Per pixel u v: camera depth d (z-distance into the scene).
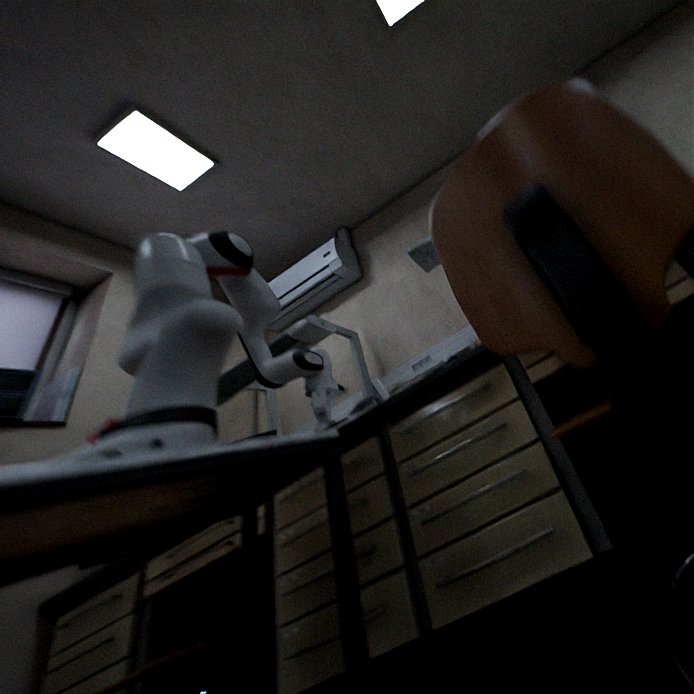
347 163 1.752
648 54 1.750
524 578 0.527
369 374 1.599
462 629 1.035
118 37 1.070
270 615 1.018
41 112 1.132
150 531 0.513
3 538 0.334
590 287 0.238
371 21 1.312
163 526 0.527
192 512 0.541
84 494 0.295
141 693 0.728
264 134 1.475
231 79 1.274
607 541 0.522
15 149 1.178
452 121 1.813
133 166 1.366
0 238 1.222
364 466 0.715
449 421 0.682
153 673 0.552
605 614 0.785
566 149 0.348
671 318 0.771
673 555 0.888
